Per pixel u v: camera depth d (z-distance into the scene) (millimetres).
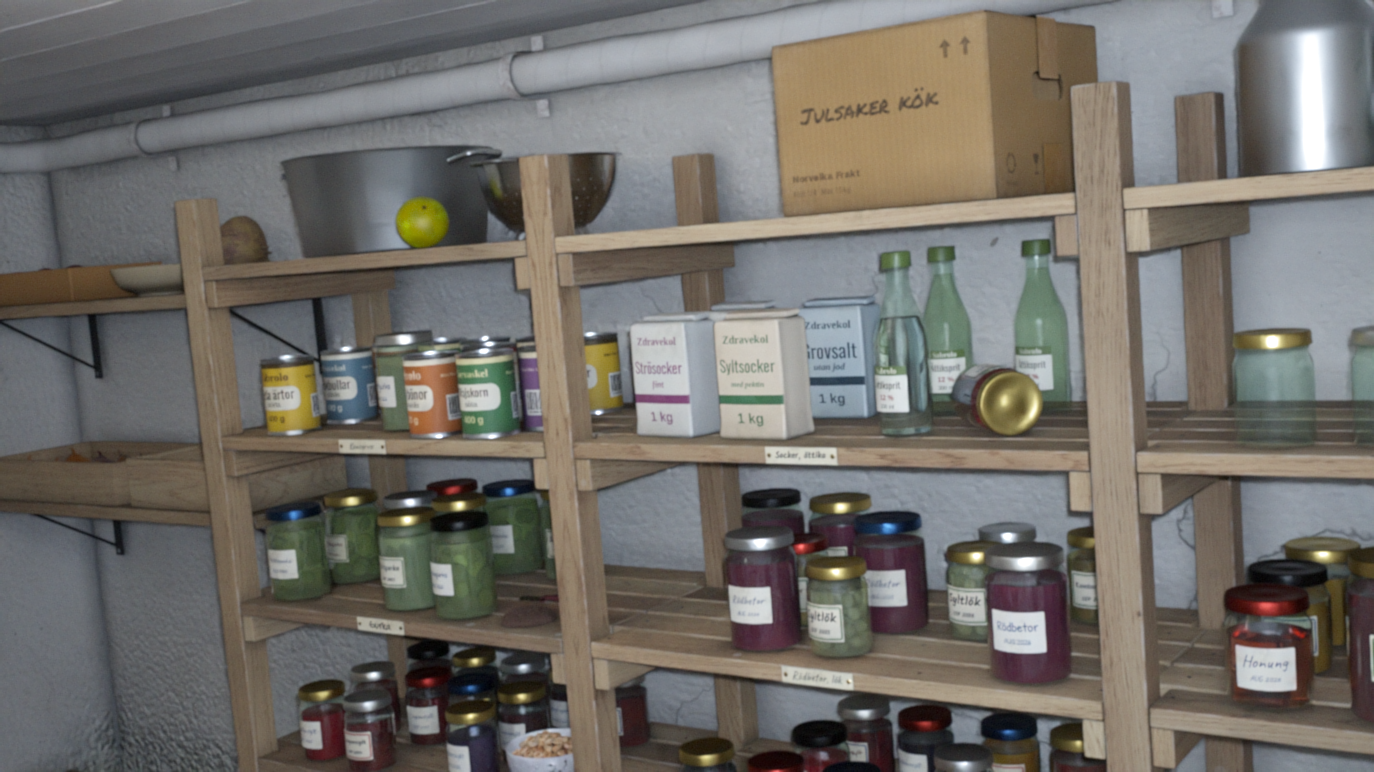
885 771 1934
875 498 2029
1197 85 1721
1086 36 1687
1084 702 1485
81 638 3073
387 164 2051
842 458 1607
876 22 1849
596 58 2097
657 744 2169
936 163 1546
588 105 2222
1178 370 1772
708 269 2029
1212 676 1526
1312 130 1377
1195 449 1412
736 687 2128
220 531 2235
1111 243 1410
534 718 2119
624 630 1890
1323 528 1702
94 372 3020
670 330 1773
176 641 2979
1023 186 1559
